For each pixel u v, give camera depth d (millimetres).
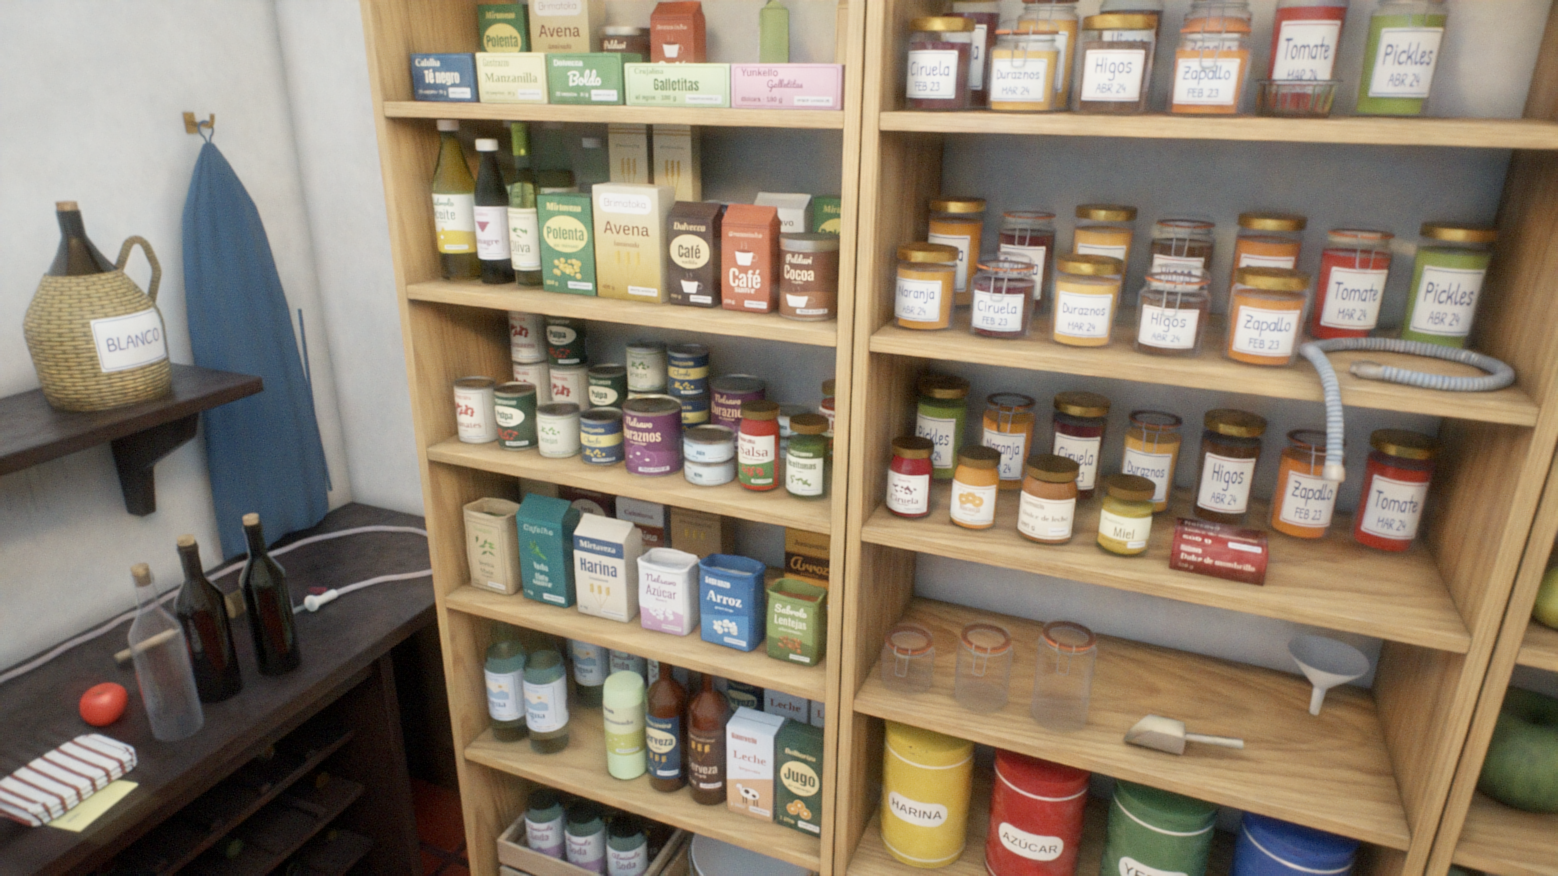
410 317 1691
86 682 1707
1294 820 1355
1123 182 1529
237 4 1981
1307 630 1640
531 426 1763
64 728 1586
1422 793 1286
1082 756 1453
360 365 2298
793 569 1828
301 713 1758
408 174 1639
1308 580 1330
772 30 1461
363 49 2007
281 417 2160
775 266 1481
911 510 1492
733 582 1672
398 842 2068
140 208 1857
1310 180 1430
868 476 1471
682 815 1833
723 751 1825
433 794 2602
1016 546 1419
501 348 1935
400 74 1592
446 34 1674
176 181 1915
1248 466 1444
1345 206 1424
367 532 2283
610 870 2068
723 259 1486
